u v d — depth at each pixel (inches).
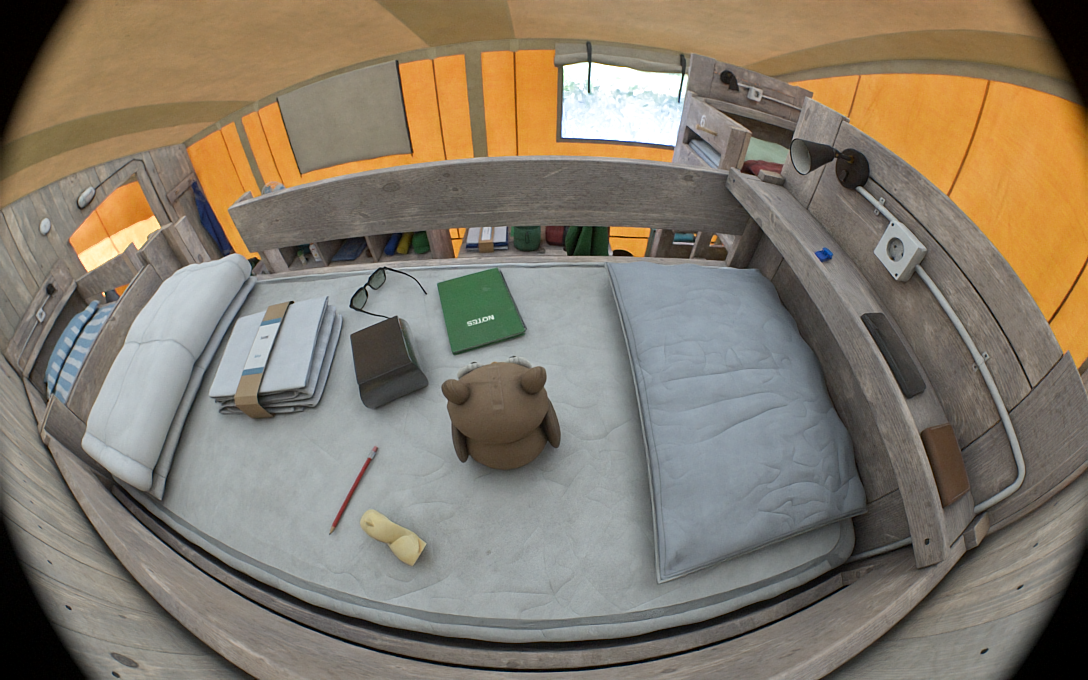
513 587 14.71
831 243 19.85
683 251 90.09
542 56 69.36
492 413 14.32
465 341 25.15
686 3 38.34
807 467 14.65
